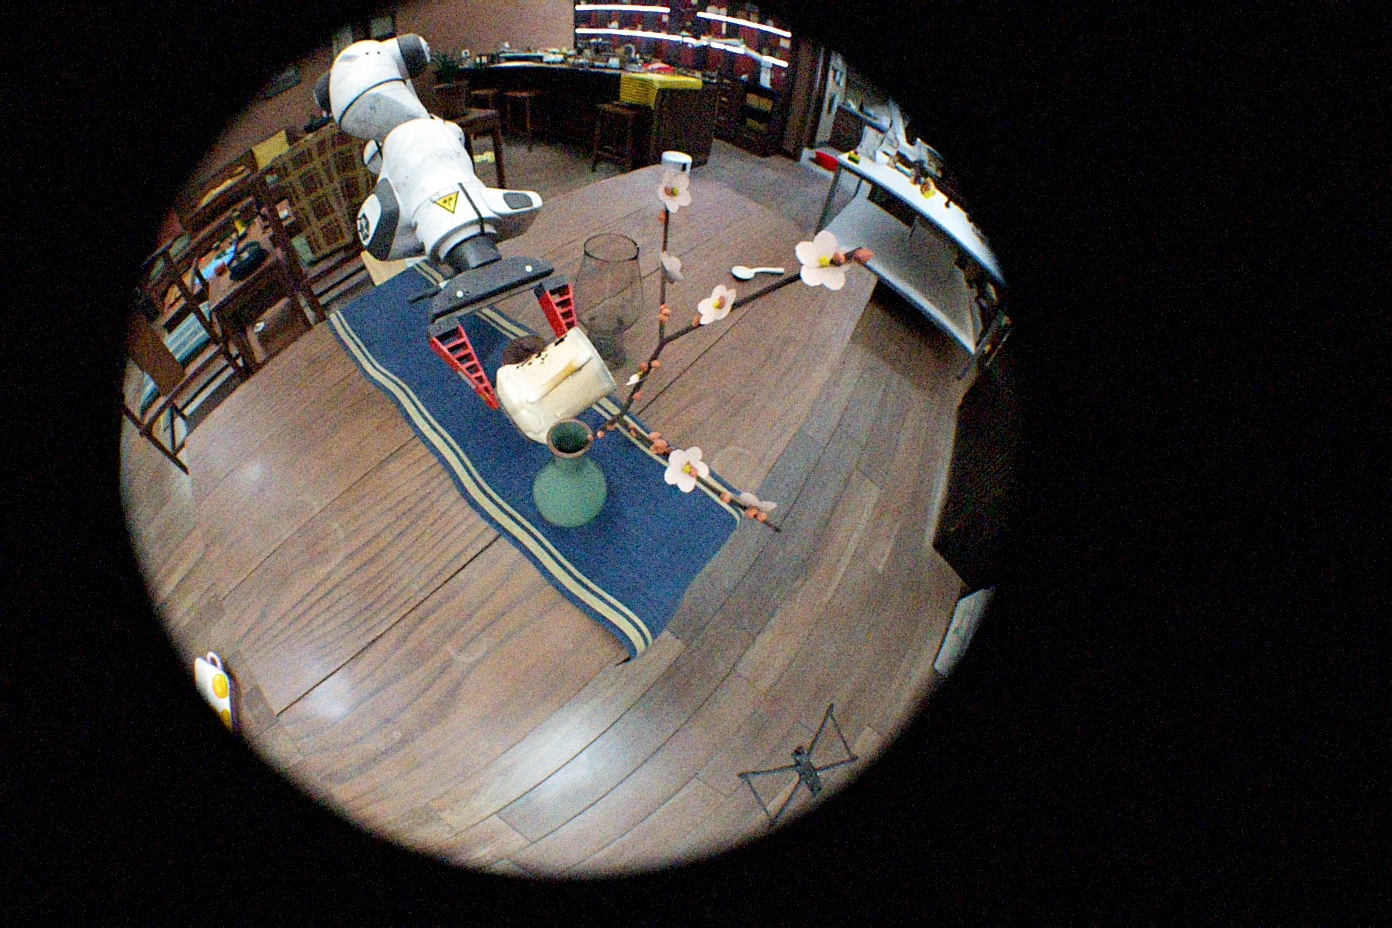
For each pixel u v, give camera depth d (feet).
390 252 1.340
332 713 0.984
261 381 1.850
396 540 1.385
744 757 2.518
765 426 1.655
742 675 3.012
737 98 9.502
